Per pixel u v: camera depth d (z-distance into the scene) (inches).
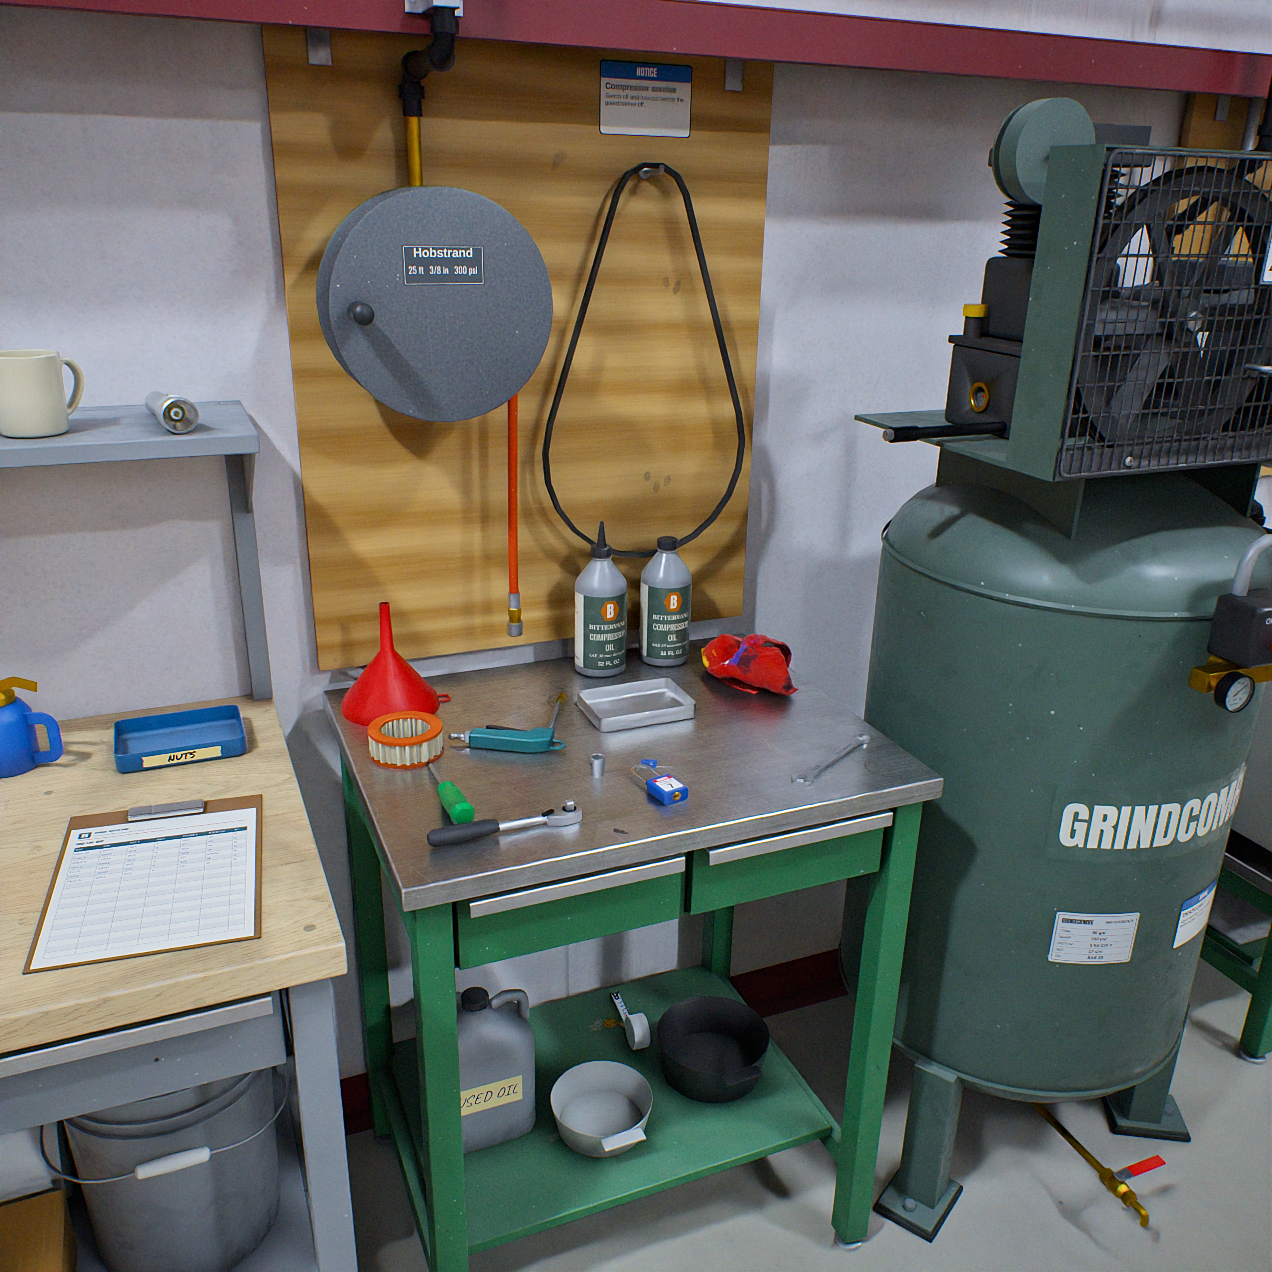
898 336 80.35
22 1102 45.48
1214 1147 83.92
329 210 62.09
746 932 94.61
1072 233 51.43
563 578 75.40
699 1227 76.47
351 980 81.09
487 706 69.46
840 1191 74.00
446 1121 57.58
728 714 69.11
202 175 60.11
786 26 61.60
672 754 64.00
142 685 68.11
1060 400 53.39
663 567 73.76
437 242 58.37
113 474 63.45
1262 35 83.64
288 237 61.76
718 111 68.62
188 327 62.36
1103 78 70.50
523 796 59.19
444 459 69.43
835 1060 91.59
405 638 72.49
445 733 65.88
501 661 76.96
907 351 81.08
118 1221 60.53
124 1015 44.62
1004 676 64.07
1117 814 64.82
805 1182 80.15
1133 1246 75.78
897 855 63.70
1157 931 68.76
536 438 71.28
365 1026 78.68
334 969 47.65
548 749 63.86
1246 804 90.55
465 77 62.45
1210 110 82.79
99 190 58.53
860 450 82.43
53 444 52.31
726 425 76.21
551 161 65.80
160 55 57.55
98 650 66.42
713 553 79.28
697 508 77.54
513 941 55.92
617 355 71.48
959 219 79.00
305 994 48.32
